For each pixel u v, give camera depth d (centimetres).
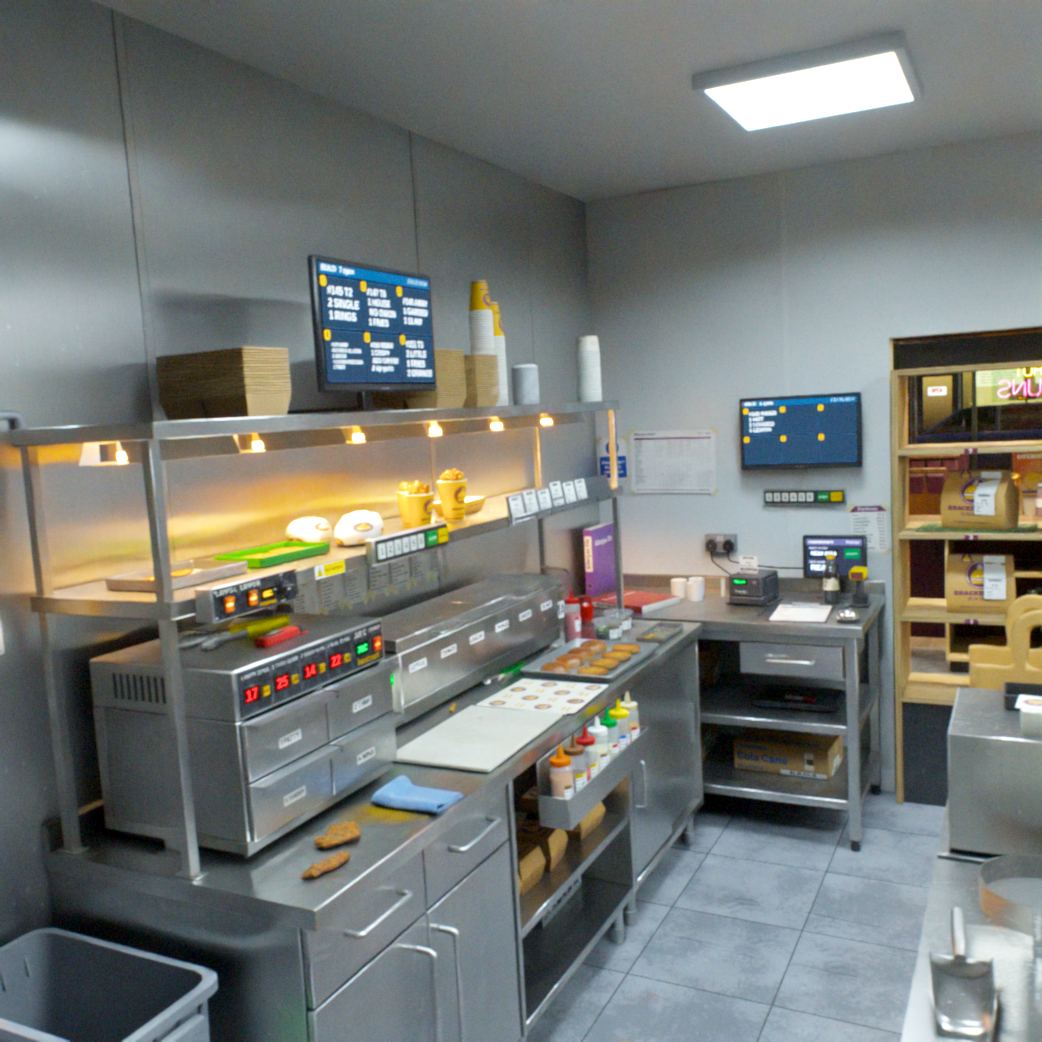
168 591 192.6
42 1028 209.2
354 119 313.7
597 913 318.6
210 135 258.5
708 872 380.5
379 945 204.7
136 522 237.1
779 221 438.3
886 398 427.7
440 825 220.9
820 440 432.2
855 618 382.9
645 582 485.4
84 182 224.1
